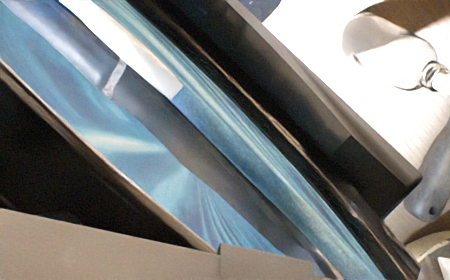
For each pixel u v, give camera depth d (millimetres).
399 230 910
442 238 894
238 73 281
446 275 143
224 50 287
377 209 270
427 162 872
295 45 760
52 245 90
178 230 116
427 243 890
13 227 91
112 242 93
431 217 874
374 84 819
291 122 277
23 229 91
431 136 880
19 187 113
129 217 114
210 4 278
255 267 91
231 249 94
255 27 280
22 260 87
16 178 113
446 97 869
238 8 283
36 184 113
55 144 112
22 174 113
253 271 90
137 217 114
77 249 90
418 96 851
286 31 750
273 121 275
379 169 268
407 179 278
